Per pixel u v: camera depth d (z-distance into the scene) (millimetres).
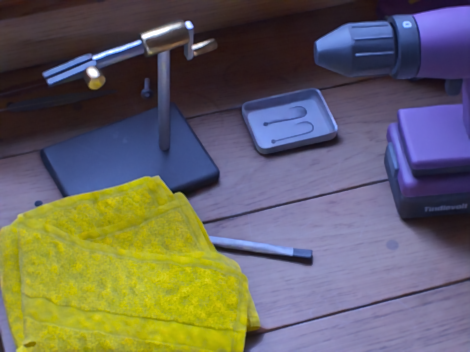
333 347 1080
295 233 1152
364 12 1332
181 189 1164
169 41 1068
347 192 1184
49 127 1217
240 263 1129
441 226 1164
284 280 1120
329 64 1016
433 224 1165
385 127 1235
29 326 1039
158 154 1184
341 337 1086
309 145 1217
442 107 1145
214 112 1240
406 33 1008
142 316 1054
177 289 1071
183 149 1189
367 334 1089
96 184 1159
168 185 1162
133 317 1053
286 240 1147
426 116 1137
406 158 1137
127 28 1264
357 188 1188
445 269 1135
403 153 1141
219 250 1137
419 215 1159
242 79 1266
